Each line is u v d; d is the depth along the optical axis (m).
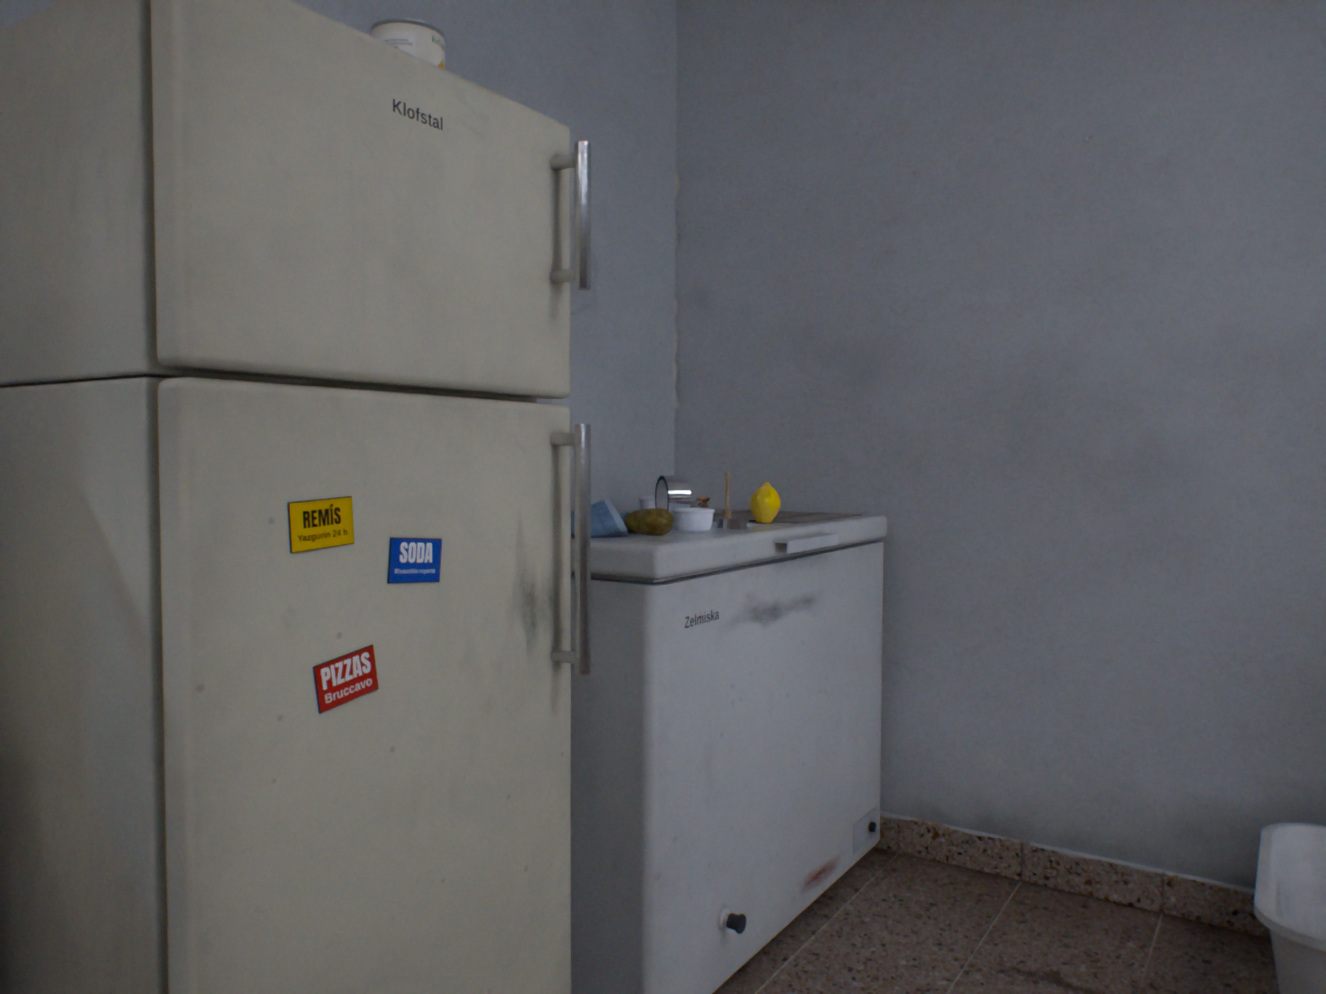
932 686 2.434
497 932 1.282
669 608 1.598
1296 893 1.935
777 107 2.611
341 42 1.039
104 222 0.967
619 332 2.585
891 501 2.475
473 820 1.238
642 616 1.585
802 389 2.598
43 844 1.078
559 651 1.353
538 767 1.343
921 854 2.449
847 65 2.500
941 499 2.406
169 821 0.939
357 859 1.085
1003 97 2.294
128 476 0.959
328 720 1.048
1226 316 2.063
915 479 2.440
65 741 1.044
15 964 1.124
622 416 2.606
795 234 2.594
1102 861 2.219
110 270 0.964
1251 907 2.062
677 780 1.633
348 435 1.060
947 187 2.372
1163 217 2.121
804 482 2.604
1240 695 2.072
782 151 2.607
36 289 1.045
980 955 1.974
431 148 1.150
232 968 0.960
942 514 2.406
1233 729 2.082
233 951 0.960
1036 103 2.255
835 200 2.530
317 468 1.028
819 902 2.207
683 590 1.634
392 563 1.113
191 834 0.925
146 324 0.938
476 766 1.240
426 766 1.169
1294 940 1.524
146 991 0.972
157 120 0.911
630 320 2.626
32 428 1.060
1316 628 1.995
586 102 2.442
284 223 0.987
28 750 1.090
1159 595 2.150
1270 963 1.947
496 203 1.244
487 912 1.264
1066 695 2.262
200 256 0.913
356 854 1.084
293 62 0.991
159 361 0.926
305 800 1.026
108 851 1.003
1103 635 2.215
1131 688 2.187
